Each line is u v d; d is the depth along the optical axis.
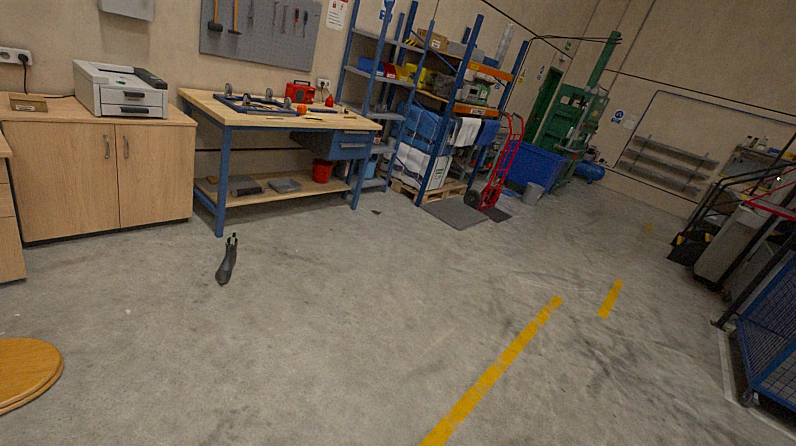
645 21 7.663
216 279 2.254
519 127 7.826
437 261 3.253
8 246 1.735
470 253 3.575
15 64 1.987
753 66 6.780
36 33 1.989
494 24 5.237
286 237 2.928
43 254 2.076
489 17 5.063
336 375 1.889
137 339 1.761
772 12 6.519
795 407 2.416
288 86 3.147
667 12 7.417
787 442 2.378
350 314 2.328
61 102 2.077
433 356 2.198
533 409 2.044
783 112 6.640
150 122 2.201
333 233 3.192
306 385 1.789
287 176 3.475
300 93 3.188
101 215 2.251
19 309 1.733
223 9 2.585
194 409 1.543
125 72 2.290
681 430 2.213
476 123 4.136
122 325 1.807
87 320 1.779
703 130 7.374
